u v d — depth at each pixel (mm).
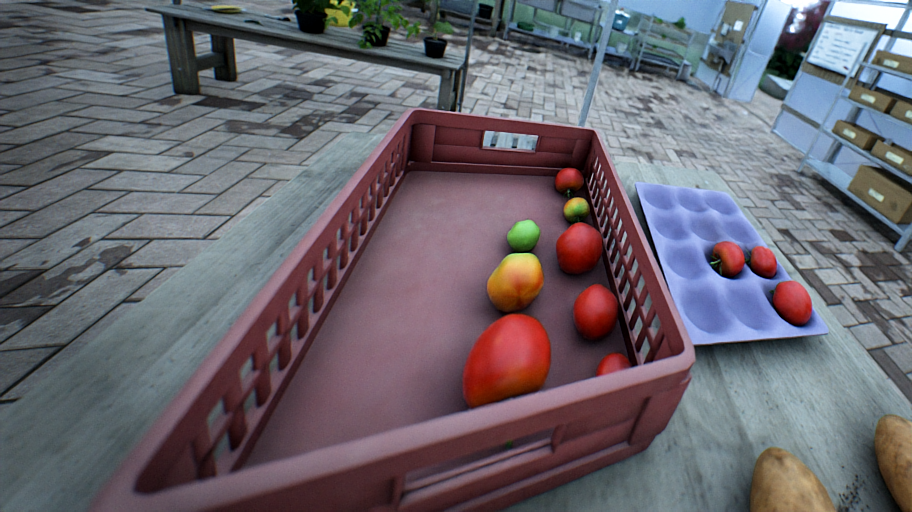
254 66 2020
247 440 196
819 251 2066
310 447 212
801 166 3311
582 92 3569
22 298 777
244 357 180
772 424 320
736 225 602
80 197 1022
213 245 314
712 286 428
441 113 463
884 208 2545
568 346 320
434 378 265
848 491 288
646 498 245
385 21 3735
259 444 207
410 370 265
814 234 2242
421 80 2576
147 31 2016
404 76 2557
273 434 212
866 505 283
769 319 413
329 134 1654
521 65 3787
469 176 509
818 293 1690
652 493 248
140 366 228
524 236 392
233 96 1697
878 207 2587
